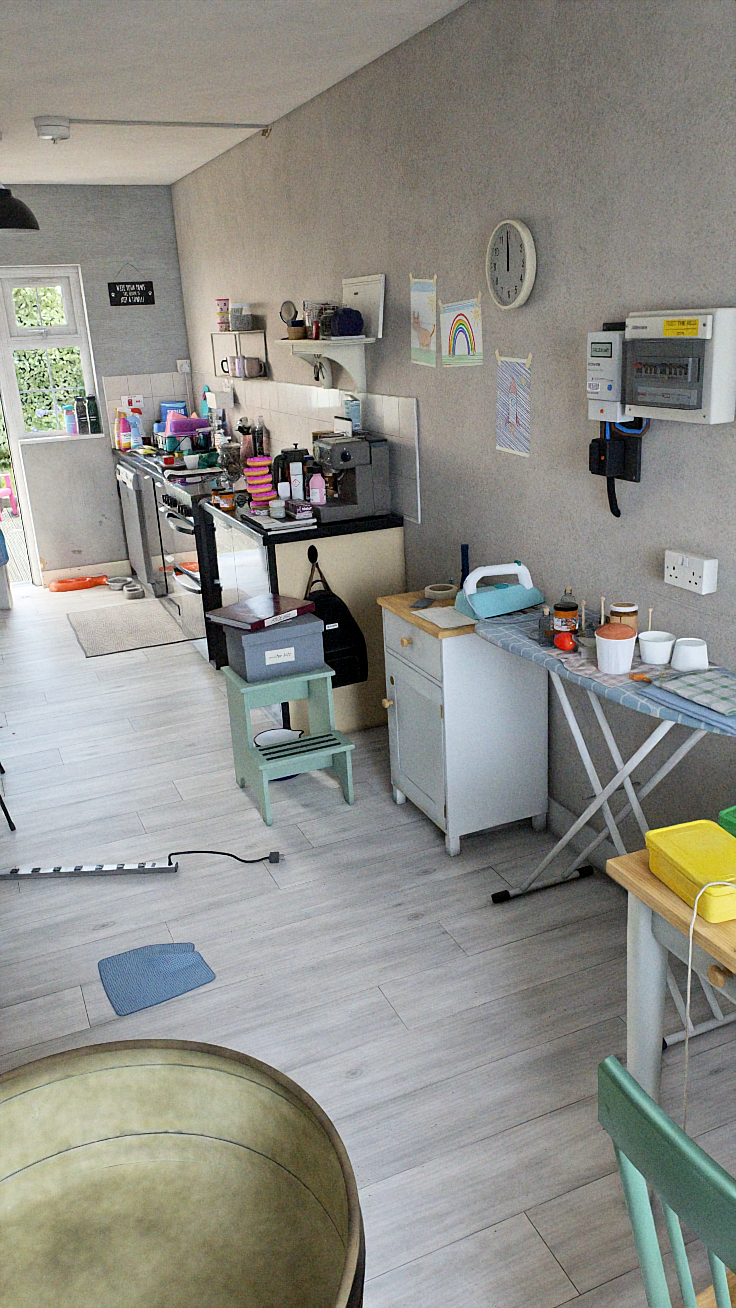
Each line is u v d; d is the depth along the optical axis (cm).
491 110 301.6
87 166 572.7
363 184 391.9
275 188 482.7
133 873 328.5
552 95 273.4
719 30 217.1
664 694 220.9
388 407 404.4
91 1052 178.3
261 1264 166.2
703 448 242.3
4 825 366.4
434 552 390.1
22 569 760.8
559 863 321.2
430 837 341.1
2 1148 177.2
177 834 352.7
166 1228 173.7
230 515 432.1
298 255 470.0
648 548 268.1
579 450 289.4
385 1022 253.9
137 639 572.8
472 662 310.5
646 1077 189.0
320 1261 165.7
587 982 264.7
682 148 232.4
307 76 385.3
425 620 314.9
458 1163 211.5
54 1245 172.0
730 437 233.5
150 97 407.4
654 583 268.3
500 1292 184.2
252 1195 178.6
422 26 327.0
